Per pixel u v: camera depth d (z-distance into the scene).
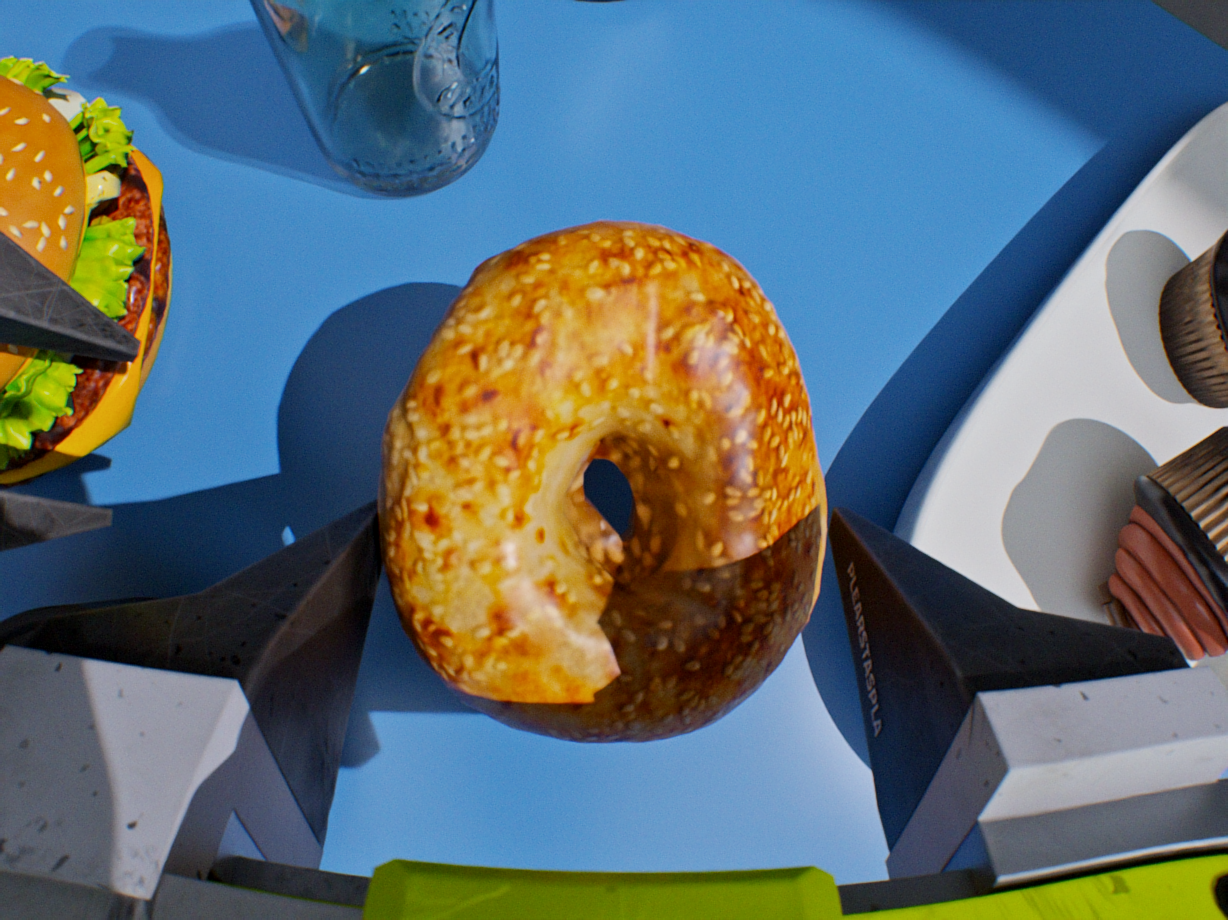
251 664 0.081
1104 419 0.208
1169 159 0.204
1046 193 0.226
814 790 0.189
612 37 0.215
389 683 0.182
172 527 0.181
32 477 0.161
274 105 0.201
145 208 0.162
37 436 0.151
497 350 0.113
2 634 0.133
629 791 0.184
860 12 0.228
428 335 0.196
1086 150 0.232
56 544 0.176
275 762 0.084
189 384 0.187
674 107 0.214
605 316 0.115
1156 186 0.223
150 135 0.196
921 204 0.218
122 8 0.201
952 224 0.218
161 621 0.087
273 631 0.087
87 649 0.080
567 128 0.209
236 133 0.198
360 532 0.120
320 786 0.098
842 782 0.190
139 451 0.183
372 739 0.180
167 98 0.198
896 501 0.203
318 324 0.193
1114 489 0.205
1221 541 0.150
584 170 0.207
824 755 0.191
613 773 0.185
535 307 0.113
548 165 0.206
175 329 0.189
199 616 0.089
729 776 0.188
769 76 0.219
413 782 0.179
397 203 0.200
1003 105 0.229
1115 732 0.069
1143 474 0.207
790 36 0.223
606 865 0.181
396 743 0.180
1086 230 0.226
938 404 0.209
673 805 0.185
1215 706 0.070
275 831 0.082
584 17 0.216
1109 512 0.204
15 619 0.134
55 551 0.176
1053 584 0.198
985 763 0.072
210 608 0.092
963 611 0.095
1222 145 0.235
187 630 0.086
